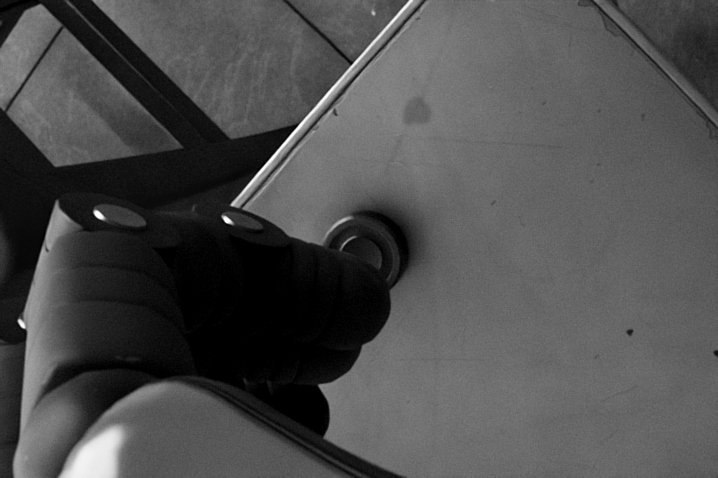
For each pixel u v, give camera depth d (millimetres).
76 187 783
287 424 92
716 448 346
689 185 327
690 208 329
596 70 327
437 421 375
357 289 171
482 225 352
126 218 144
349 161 360
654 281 339
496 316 358
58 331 106
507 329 358
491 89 339
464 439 374
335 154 361
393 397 378
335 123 358
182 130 952
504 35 333
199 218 159
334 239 359
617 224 338
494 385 365
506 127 341
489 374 364
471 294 359
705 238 330
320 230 370
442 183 352
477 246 354
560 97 333
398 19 342
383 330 372
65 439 91
